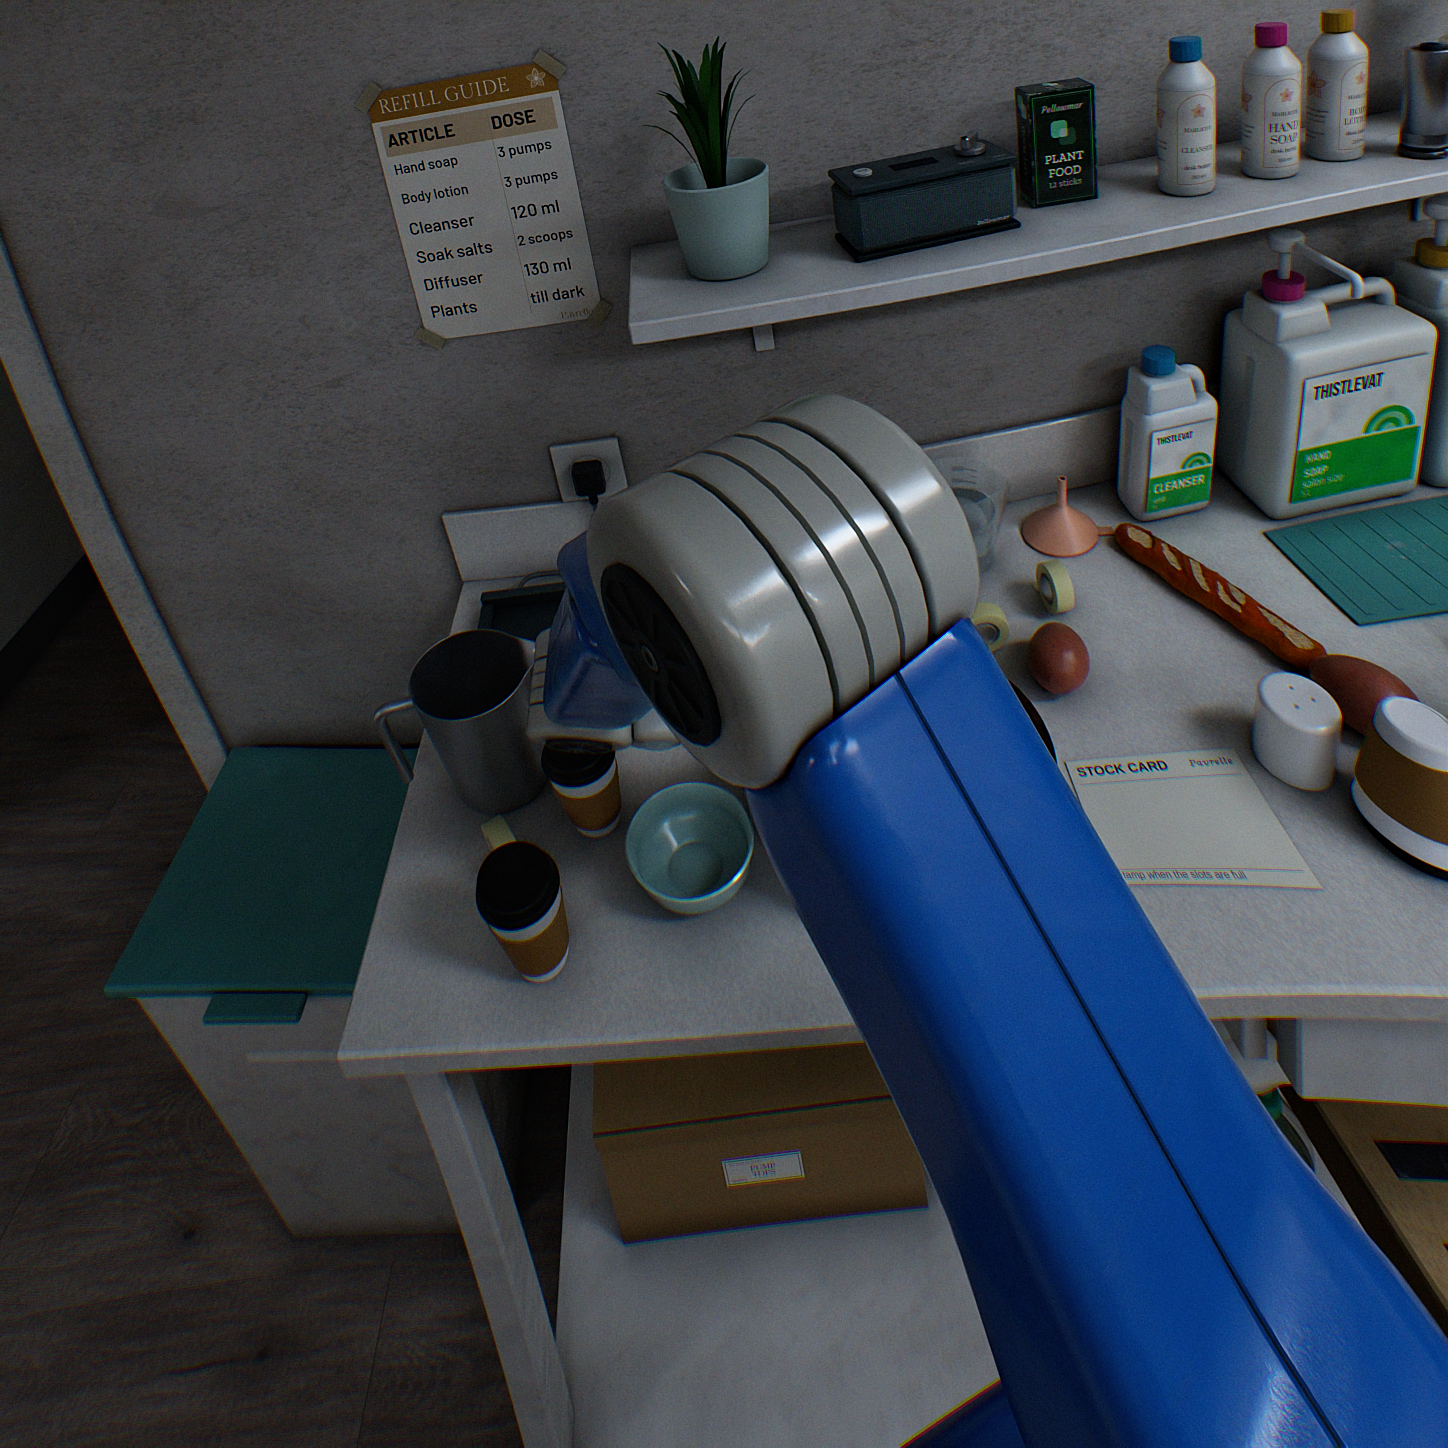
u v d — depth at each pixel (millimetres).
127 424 1040
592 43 898
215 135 936
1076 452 994
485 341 988
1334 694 629
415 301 978
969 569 234
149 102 928
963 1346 759
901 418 999
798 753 207
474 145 927
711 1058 829
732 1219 829
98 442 1050
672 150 924
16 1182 1143
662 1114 793
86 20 906
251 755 1145
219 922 905
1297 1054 537
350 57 909
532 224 949
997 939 186
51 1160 1153
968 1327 766
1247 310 879
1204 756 638
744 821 642
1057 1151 168
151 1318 1007
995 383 985
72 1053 1261
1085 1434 166
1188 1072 182
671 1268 820
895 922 185
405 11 895
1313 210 714
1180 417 875
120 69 920
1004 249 757
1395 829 544
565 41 898
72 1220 1096
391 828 1005
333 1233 1021
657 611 222
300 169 943
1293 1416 159
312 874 951
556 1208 1009
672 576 215
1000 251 755
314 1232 1023
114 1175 1123
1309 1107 886
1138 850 582
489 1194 642
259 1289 1004
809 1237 822
